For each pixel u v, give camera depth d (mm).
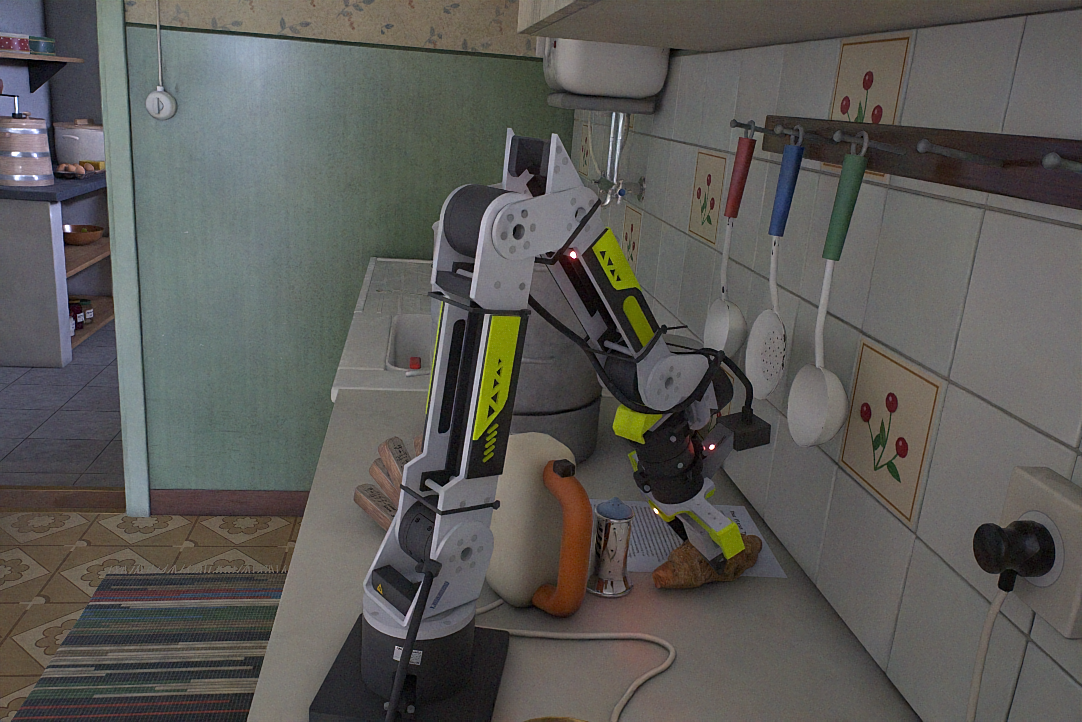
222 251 2578
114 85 2399
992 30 699
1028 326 645
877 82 872
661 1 770
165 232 2542
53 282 3914
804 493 999
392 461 959
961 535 715
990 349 687
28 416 3464
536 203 666
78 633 2172
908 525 790
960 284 727
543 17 1052
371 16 2448
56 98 4945
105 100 2411
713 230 1338
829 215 964
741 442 915
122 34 2365
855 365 899
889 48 851
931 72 781
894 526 813
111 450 3219
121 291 2558
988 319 690
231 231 2565
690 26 984
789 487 1039
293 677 758
